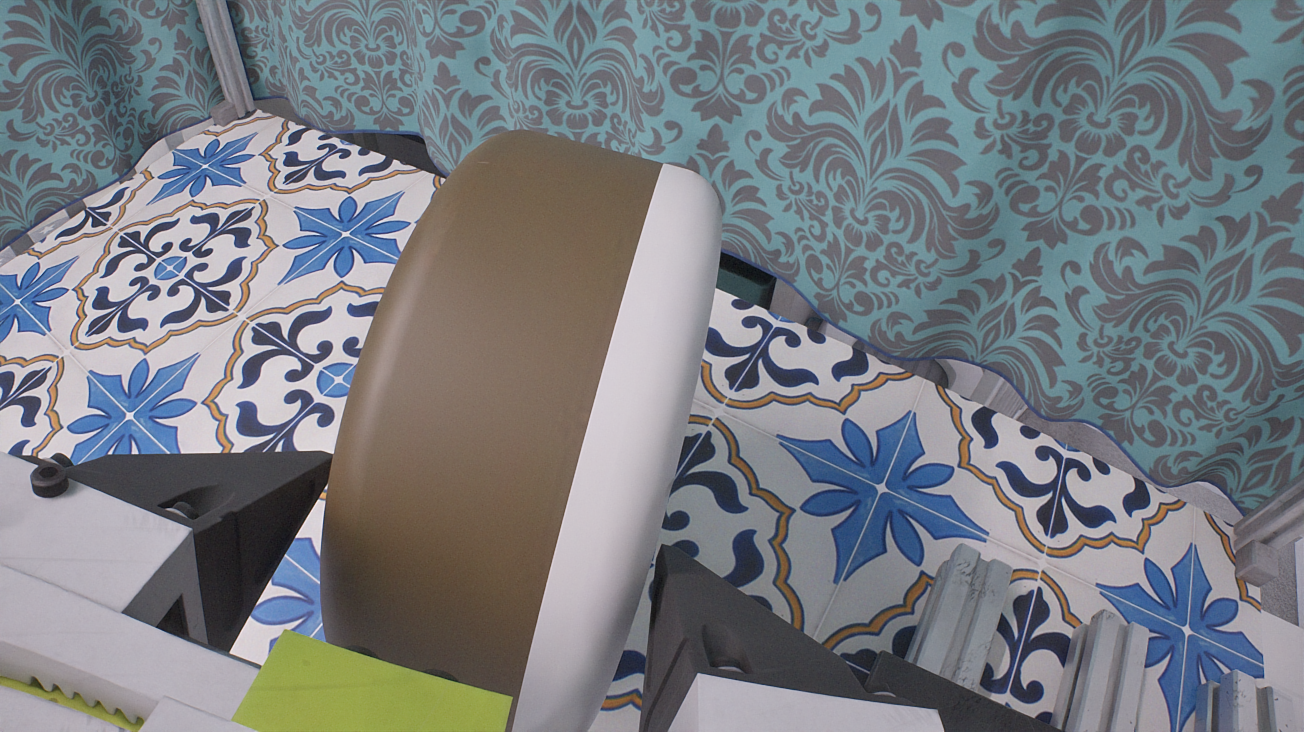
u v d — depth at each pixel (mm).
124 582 82
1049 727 246
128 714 70
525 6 405
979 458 381
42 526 84
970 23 279
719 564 335
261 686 66
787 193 425
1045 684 293
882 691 111
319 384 395
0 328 410
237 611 120
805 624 316
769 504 358
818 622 316
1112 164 303
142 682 69
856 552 341
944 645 279
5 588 72
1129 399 370
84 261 460
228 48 554
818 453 380
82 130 481
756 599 323
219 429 369
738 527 349
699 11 357
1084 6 251
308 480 145
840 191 391
